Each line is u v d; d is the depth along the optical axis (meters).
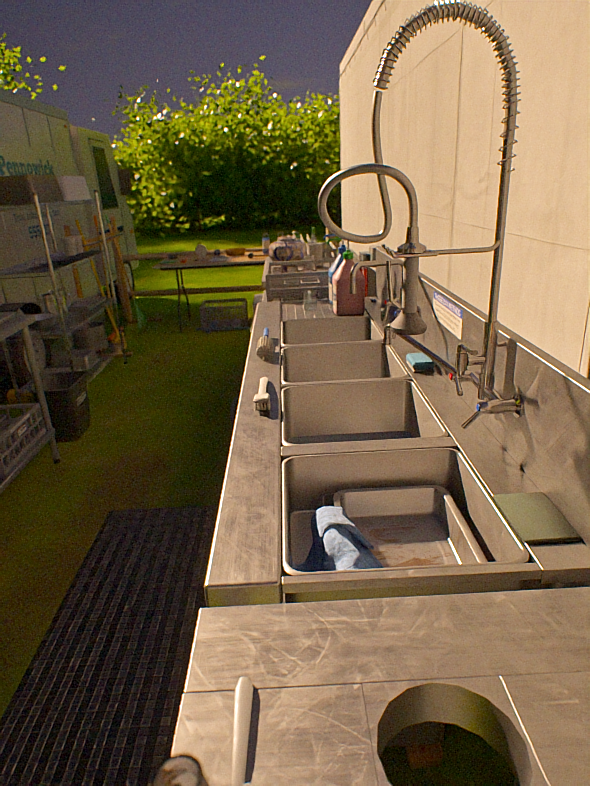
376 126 1.028
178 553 2.362
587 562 0.877
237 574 0.888
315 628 0.777
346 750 0.609
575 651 0.717
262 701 0.672
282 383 1.750
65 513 2.720
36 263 4.002
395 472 1.286
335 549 1.032
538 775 0.573
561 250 1.154
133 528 2.555
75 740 1.578
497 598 0.813
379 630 0.768
